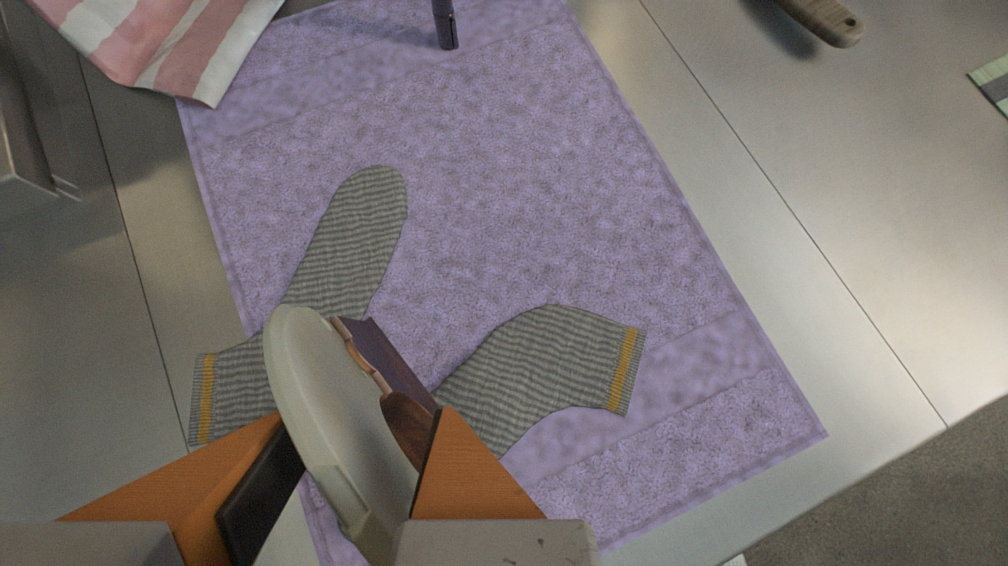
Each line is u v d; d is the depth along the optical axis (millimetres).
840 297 311
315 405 96
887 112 352
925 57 367
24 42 347
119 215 325
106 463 280
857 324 306
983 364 299
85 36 331
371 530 83
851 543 983
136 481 80
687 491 273
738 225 325
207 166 332
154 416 287
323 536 266
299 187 328
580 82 354
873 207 330
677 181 335
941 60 366
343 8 373
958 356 300
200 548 74
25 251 318
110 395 291
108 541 63
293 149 336
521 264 312
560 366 289
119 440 283
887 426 288
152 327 303
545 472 276
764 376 292
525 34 367
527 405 279
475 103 348
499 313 303
